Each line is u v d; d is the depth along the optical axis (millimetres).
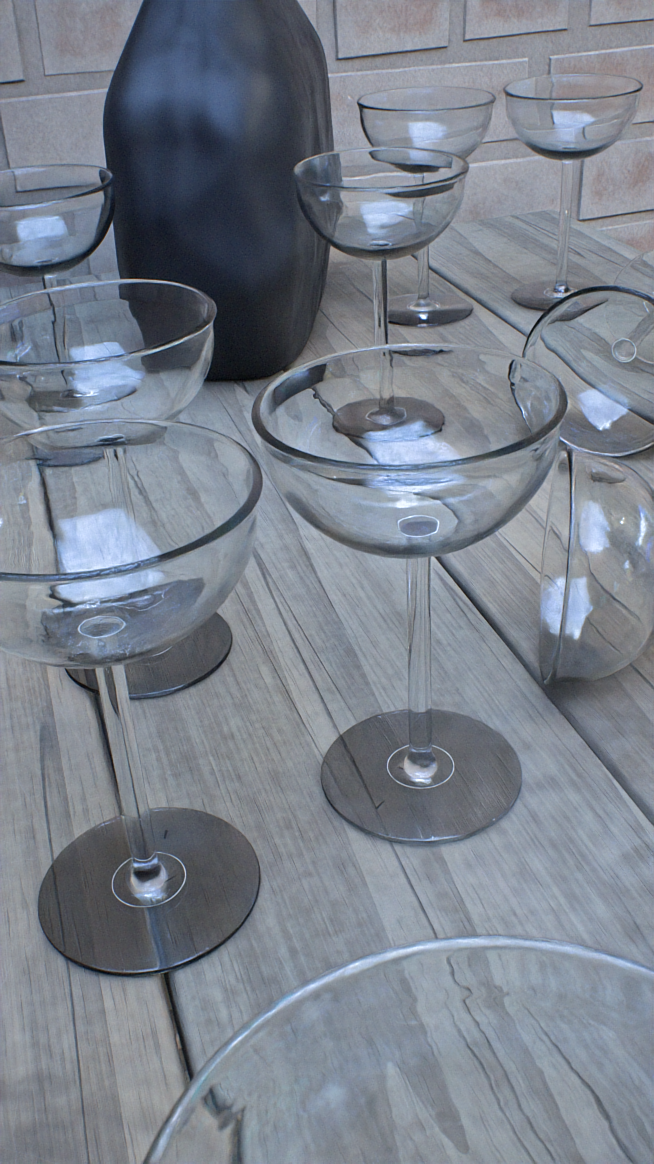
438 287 912
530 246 992
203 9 676
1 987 355
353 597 532
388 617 516
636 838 393
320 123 786
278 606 529
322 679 480
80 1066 330
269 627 515
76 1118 316
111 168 687
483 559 555
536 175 1116
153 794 425
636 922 362
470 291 899
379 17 1000
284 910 374
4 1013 346
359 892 379
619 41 1078
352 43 1004
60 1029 341
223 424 707
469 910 370
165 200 681
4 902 384
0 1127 315
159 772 435
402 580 542
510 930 362
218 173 671
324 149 815
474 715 454
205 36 670
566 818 403
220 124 660
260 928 368
